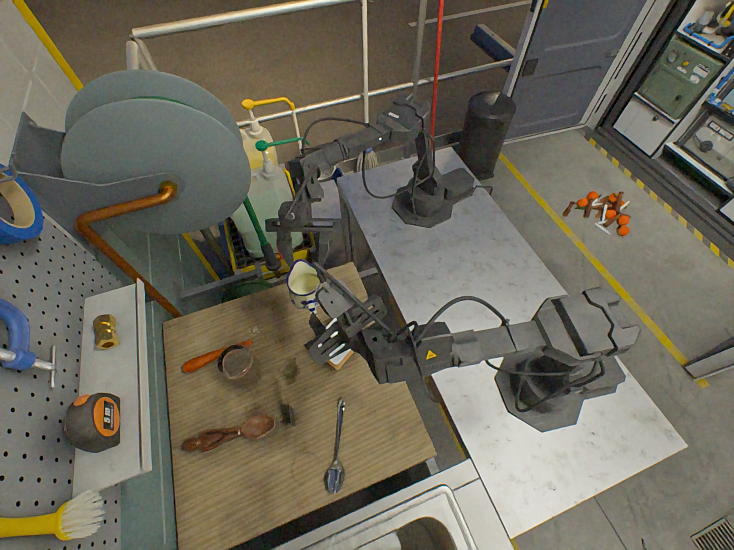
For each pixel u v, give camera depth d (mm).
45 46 831
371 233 1164
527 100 2366
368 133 778
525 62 2113
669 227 2217
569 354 498
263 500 738
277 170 1494
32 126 666
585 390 847
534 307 1010
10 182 496
